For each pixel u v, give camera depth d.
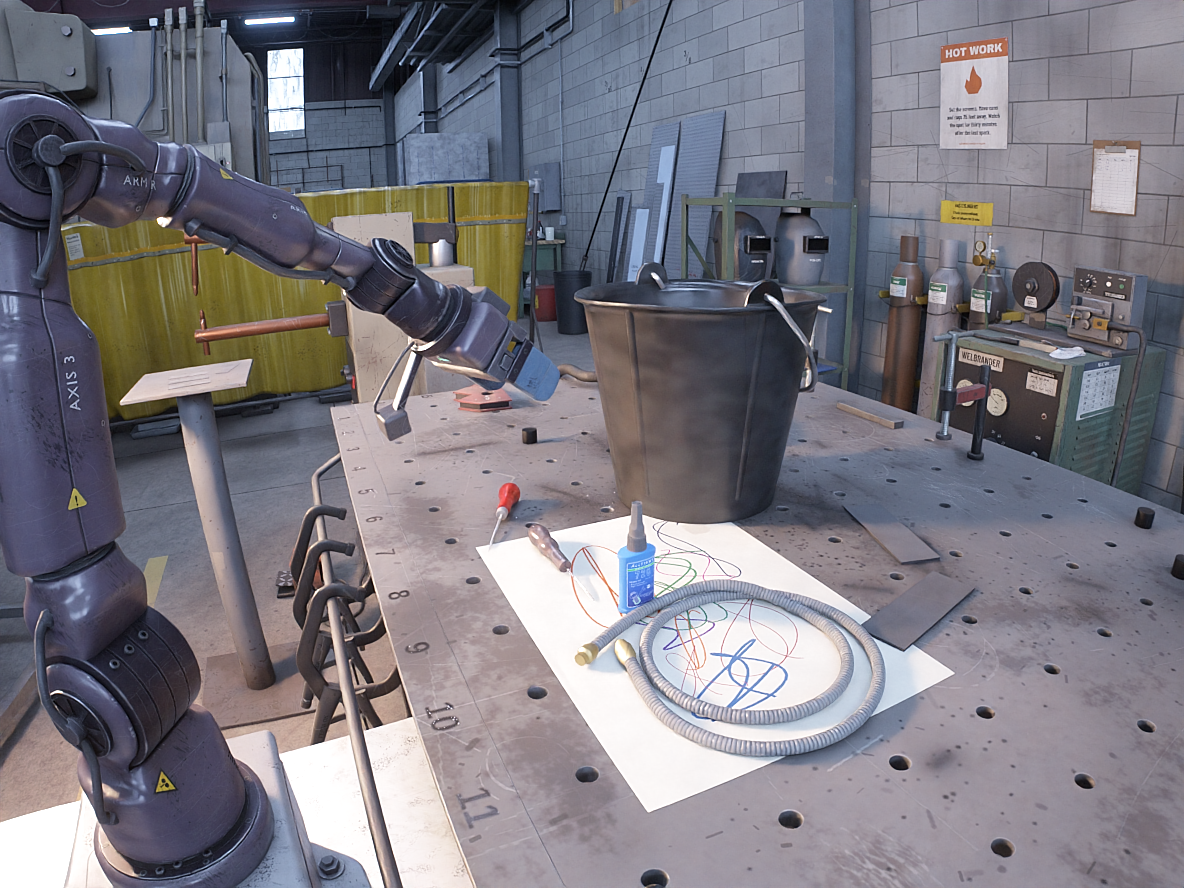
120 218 0.330
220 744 0.395
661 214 5.715
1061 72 2.494
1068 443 2.074
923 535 0.781
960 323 3.260
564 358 5.888
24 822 0.551
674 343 0.732
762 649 0.586
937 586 0.663
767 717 0.489
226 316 3.671
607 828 0.405
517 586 0.698
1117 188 2.395
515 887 0.360
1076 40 2.384
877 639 0.588
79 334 0.302
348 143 18.605
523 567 0.736
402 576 0.717
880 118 3.556
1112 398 2.151
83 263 3.168
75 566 0.304
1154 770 0.393
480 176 10.201
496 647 0.598
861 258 3.905
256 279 3.661
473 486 0.955
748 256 2.837
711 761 0.460
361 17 17.132
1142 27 2.121
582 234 7.603
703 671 0.560
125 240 3.205
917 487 0.919
